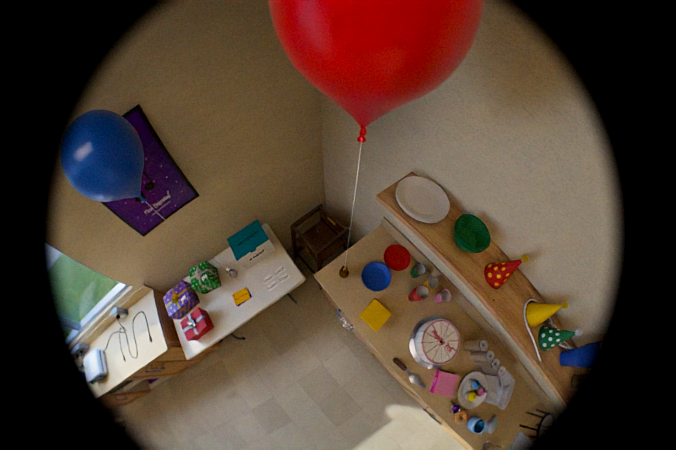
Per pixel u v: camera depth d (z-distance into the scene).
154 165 0.603
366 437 1.103
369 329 0.905
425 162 0.702
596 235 0.220
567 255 0.329
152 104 0.443
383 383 1.395
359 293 1.011
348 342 1.618
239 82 0.644
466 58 0.326
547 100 0.218
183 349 0.901
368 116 0.258
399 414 1.213
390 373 1.316
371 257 1.126
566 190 0.278
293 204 1.584
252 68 0.629
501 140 0.397
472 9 0.071
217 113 0.685
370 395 1.337
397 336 0.879
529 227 0.437
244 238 1.174
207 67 0.500
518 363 0.643
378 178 1.021
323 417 1.224
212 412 1.137
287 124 0.997
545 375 0.297
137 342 0.767
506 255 0.559
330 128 1.098
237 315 1.068
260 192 1.242
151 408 0.974
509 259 0.549
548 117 0.240
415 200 0.669
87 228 0.450
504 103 0.325
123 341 0.740
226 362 1.450
